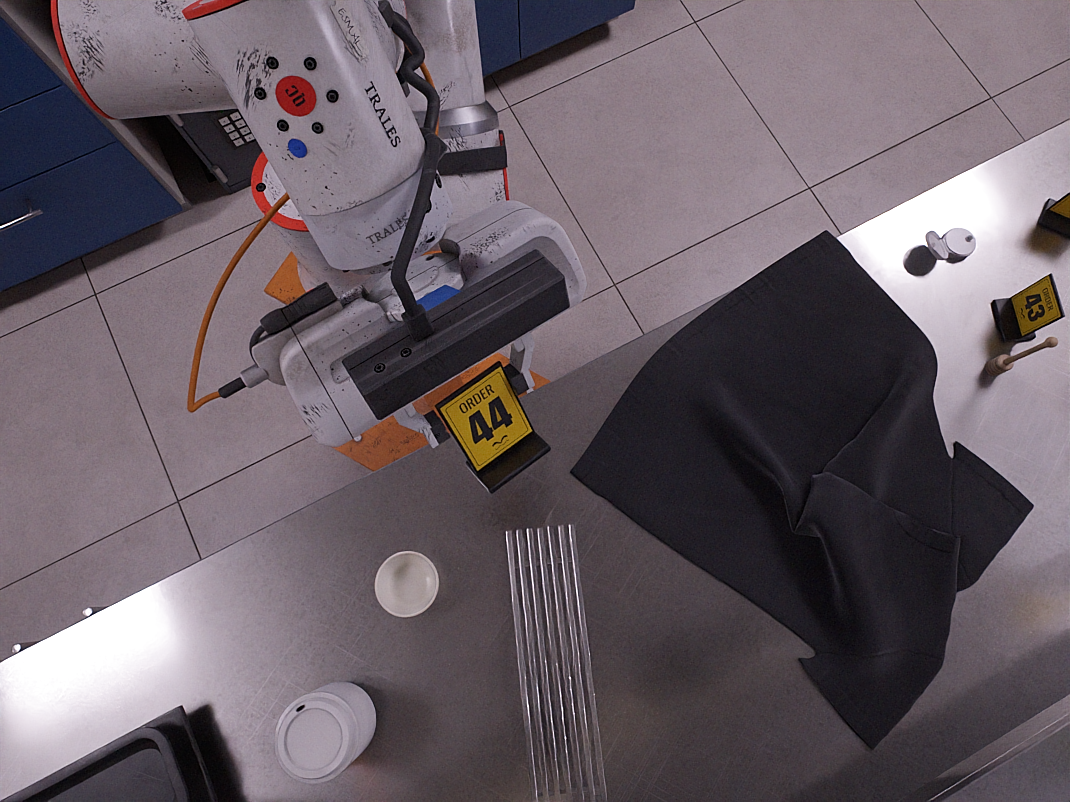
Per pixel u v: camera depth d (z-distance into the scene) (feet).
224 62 1.087
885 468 2.780
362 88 1.132
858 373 2.908
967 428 2.869
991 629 2.680
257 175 2.416
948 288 3.017
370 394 1.207
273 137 1.150
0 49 4.106
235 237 6.301
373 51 1.145
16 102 4.437
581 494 2.802
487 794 2.540
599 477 2.801
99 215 5.588
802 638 2.665
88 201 5.411
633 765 2.564
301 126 1.125
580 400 2.895
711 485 2.795
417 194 1.171
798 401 2.879
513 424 1.726
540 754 2.518
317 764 2.305
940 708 2.612
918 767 2.565
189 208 6.347
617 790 2.544
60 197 5.250
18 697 2.619
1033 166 3.161
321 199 1.206
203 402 1.359
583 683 2.631
